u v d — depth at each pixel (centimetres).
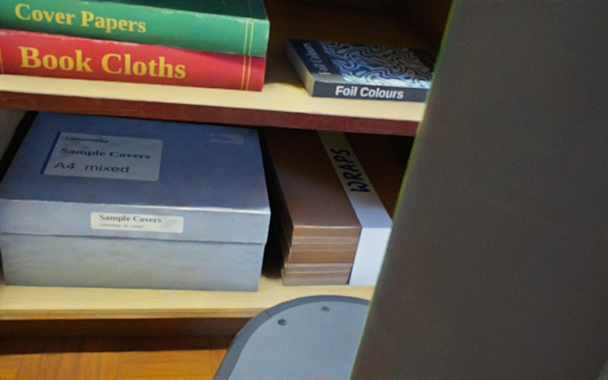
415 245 15.8
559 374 14.9
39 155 80.0
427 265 15.4
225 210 76.3
